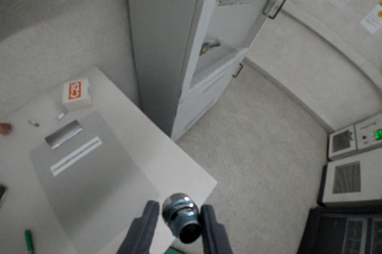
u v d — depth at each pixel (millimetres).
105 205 277
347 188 1061
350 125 1643
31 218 222
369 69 1120
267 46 1882
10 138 283
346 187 1092
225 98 1746
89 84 396
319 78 1639
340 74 1419
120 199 291
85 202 269
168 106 652
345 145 1476
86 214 258
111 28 423
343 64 1333
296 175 1421
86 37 377
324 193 1266
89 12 331
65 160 299
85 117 365
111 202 284
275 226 1103
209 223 90
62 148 310
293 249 1017
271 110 1846
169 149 380
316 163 1576
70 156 307
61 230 231
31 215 225
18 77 284
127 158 341
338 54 1315
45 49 303
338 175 1256
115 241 249
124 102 421
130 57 591
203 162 1279
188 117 934
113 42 470
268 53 1939
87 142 334
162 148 377
